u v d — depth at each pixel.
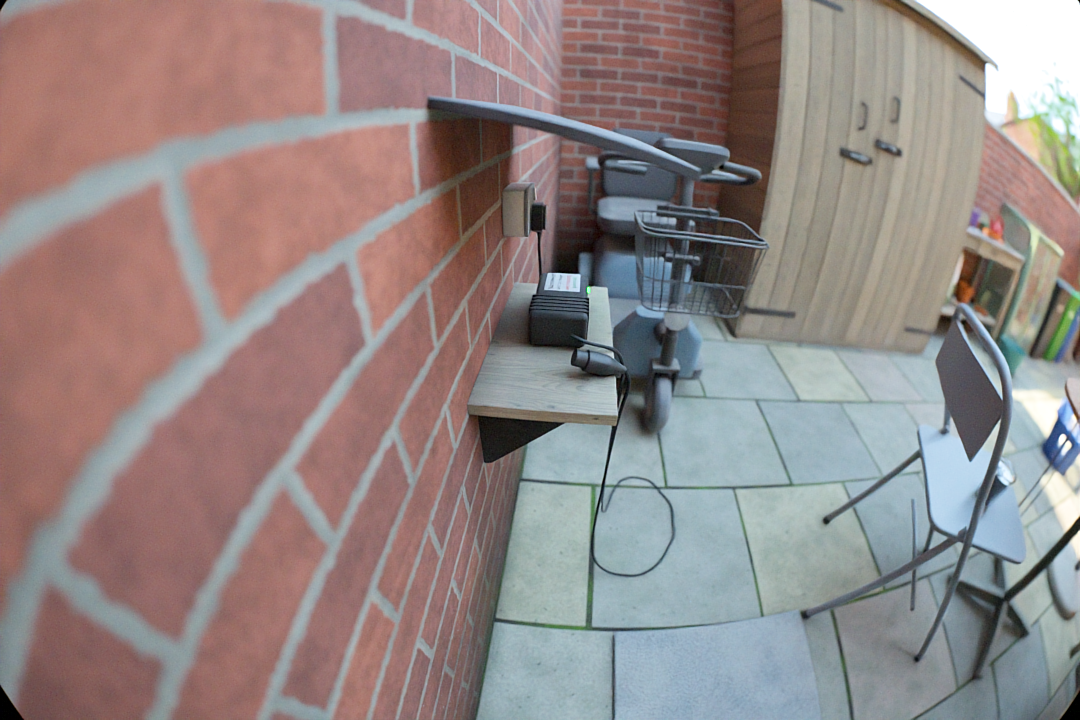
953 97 0.908
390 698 0.245
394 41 0.214
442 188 0.363
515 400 0.526
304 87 0.143
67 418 0.051
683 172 0.306
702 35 1.581
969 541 0.355
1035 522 0.577
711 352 1.747
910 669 0.451
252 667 0.109
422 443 0.362
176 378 0.100
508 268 0.765
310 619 0.166
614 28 1.635
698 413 1.399
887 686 0.445
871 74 1.029
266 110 0.124
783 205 1.468
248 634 0.115
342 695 0.176
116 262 0.069
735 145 1.763
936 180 1.191
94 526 0.054
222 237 0.117
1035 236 1.162
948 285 1.467
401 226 0.286
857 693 0.469
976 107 0.866
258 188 0.133
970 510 0.424
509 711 0.588
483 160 0.502
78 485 0.052
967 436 0.381
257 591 0.130
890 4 0.775
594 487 1.133
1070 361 1.604
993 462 0.311
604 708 0.591
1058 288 1.226
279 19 0.108
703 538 0.959
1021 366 1.585
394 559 0.292
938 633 0.495
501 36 0.499
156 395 0.090
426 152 0.311
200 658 0.081
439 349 0.400
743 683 0.587
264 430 0.151
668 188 1.874
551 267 1.943
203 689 0.074
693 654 0.675
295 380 0.175
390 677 0.253
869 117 1.147
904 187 1.271
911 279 1.511
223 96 0.097
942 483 0.503
